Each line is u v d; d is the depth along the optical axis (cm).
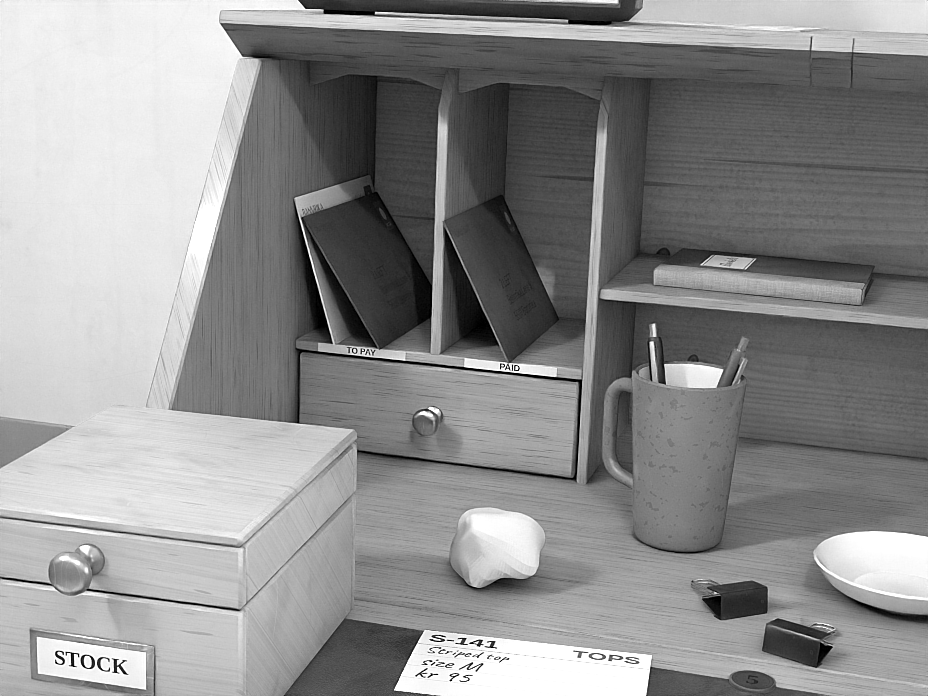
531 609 86.9
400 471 110.8
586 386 107.9
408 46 99.6
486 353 111.5
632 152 113.8
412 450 113.0
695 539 96.1
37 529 69.5
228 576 67.7
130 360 141.6
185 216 136.7
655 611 87.3
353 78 119.9
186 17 132.4
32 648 70.9
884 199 115.6
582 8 97.9
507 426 110.4
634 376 95.9
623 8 97.5
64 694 71.2
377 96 125.4
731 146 118.0
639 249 121.6
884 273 116.8
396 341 114.2
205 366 99.0
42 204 140.6
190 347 96.6
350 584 84.9
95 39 135.4
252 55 104.9
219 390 101.5
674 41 93.1
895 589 90.6
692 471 94.5
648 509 96.5
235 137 100.7
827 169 116.3
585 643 82.6
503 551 88.1
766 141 117.2
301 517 75.2
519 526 88.5
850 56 90.7
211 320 99.2
